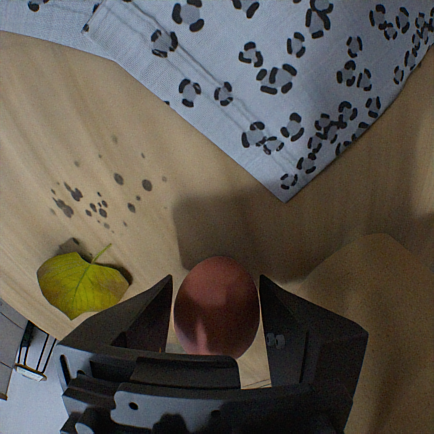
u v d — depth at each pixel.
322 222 0.144
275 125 0.098
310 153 0.108
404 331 0.092
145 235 0.130
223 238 0.140
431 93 0.092
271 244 0.149
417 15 0.062
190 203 0.121
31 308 0.168
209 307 0.106
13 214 0.107
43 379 1.146
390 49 0.076
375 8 0.064
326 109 0.094
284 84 0.086
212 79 0.083
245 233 0.140
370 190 0.133
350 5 0.065
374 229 0.159
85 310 0.171
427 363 0.070
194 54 0.075
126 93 0.083
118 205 0.115
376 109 0.095
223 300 0.106
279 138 0.102
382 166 0.122
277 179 0.116
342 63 0.081
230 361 0.054
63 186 0.103
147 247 0.136
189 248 0.141
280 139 0.103
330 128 0.100
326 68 0.082
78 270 0.137
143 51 0.071
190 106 0.089
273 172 0.113
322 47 0.077
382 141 0.111
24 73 0.067
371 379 0.089
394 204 0.146
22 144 0.085
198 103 0.089
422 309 0.093
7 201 0.101
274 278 0.174
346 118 0.097
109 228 0.124
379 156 0.117
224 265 0.115
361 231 0.158
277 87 0.087
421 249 0.203
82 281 0.148
